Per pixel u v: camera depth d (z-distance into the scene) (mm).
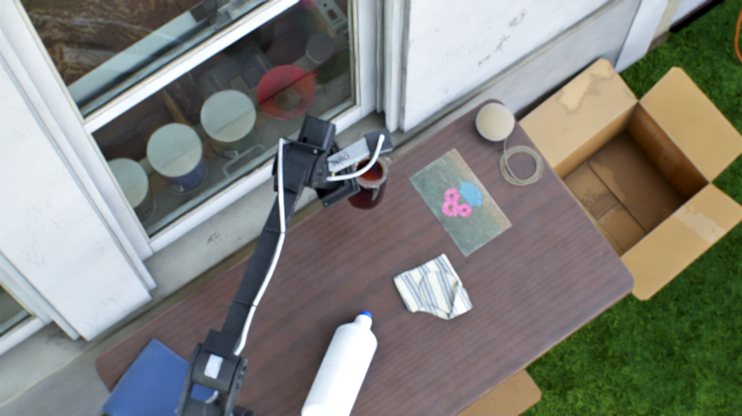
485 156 3003
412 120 3002
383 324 2899
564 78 3556
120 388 2847
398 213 2967
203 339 2892
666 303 3653
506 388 3584
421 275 2922
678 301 3658
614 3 3139
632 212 3725
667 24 3830
